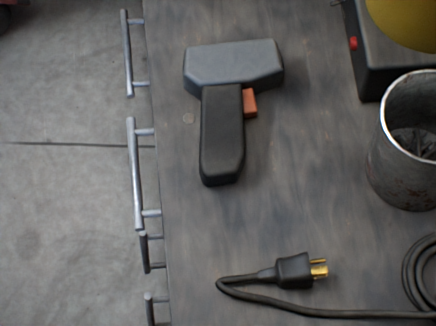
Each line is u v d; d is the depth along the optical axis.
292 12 1.236
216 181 1.117
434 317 1.049
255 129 1.166
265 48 1.164
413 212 1.124
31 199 2.113
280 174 1.141
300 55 1.209
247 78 1.149
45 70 2.248
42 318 2.003
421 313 1.052
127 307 2.015
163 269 2.051
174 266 1.092
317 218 1.119
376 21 1.135
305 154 1.153
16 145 2.167
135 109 2.209
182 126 1.166
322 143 1.159
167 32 1.221
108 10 2.319
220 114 1.132
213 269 1.092
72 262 2.055
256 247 1.103
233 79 1.148
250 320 1.068
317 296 1.080
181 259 1.096
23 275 2.041
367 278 1.090
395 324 1.068
